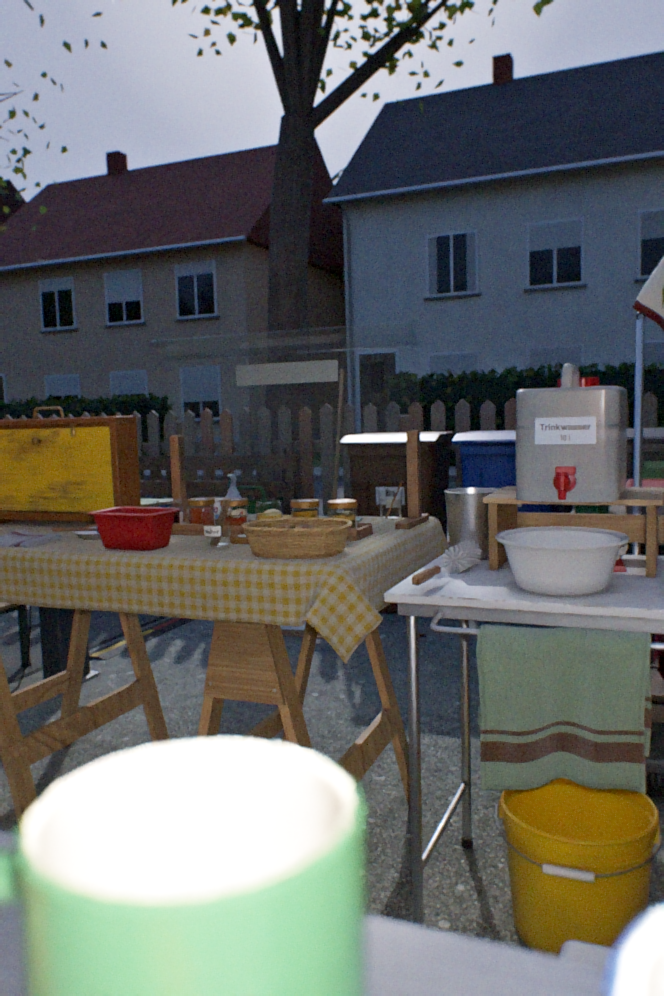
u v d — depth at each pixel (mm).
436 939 266
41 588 1815
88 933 147
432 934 269
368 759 1966
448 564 1669
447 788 2276
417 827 1564
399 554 1837
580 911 1510
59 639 3203
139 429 5447
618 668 1294
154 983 144
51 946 152
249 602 1610
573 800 1762
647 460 3651
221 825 215
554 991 241
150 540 1794
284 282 6129
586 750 1327
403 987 245
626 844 1486
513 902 1642
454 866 1888
